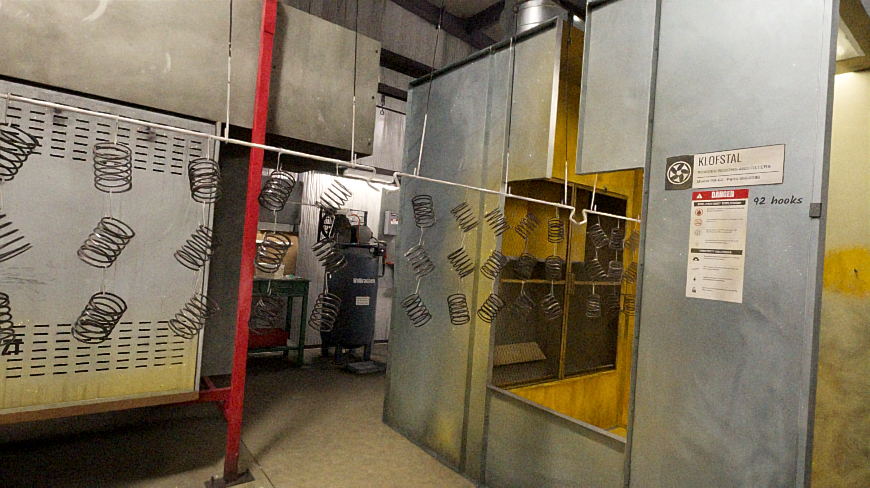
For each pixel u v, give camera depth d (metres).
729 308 1.625
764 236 1.556
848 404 2.565
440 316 2.942
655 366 1.819
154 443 2.733
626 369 3.620
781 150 1.533
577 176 3.213
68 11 1.958
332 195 5.556
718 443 1.622
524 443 2.319
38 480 2.251
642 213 1.870
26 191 1.879
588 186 3.282
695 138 1.759
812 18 1.493
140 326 2.139
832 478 2.596
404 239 3.345
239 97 2.395
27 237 1.885
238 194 2.764
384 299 6.057
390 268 5.880
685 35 1.818
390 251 5.872
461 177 2.873
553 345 4.228
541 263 4.379
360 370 4.540
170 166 2.193
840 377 2.600
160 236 2.177
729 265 1.633
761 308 1.548
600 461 1.979
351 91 2.791
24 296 1.886
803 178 1.481
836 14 1.455
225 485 2.317
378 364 4.850
